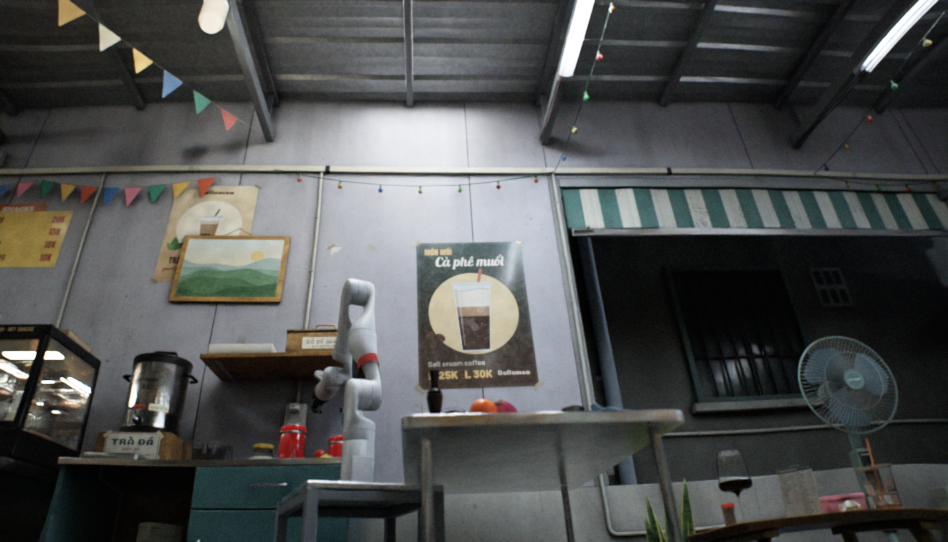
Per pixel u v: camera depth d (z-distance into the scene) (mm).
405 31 2899
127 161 3033
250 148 3126
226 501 1802
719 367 3608
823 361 2347
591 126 3370
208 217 2883
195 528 1752
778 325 3786
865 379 2300
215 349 2251
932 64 3356
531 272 2840
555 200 3080
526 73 3268
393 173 3094
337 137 3205
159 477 2030
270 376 2440
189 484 2164
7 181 2924
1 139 3044
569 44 2637
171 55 2983
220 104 3277
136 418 2054
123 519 2129
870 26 3072
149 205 2899
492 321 2686
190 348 2533
